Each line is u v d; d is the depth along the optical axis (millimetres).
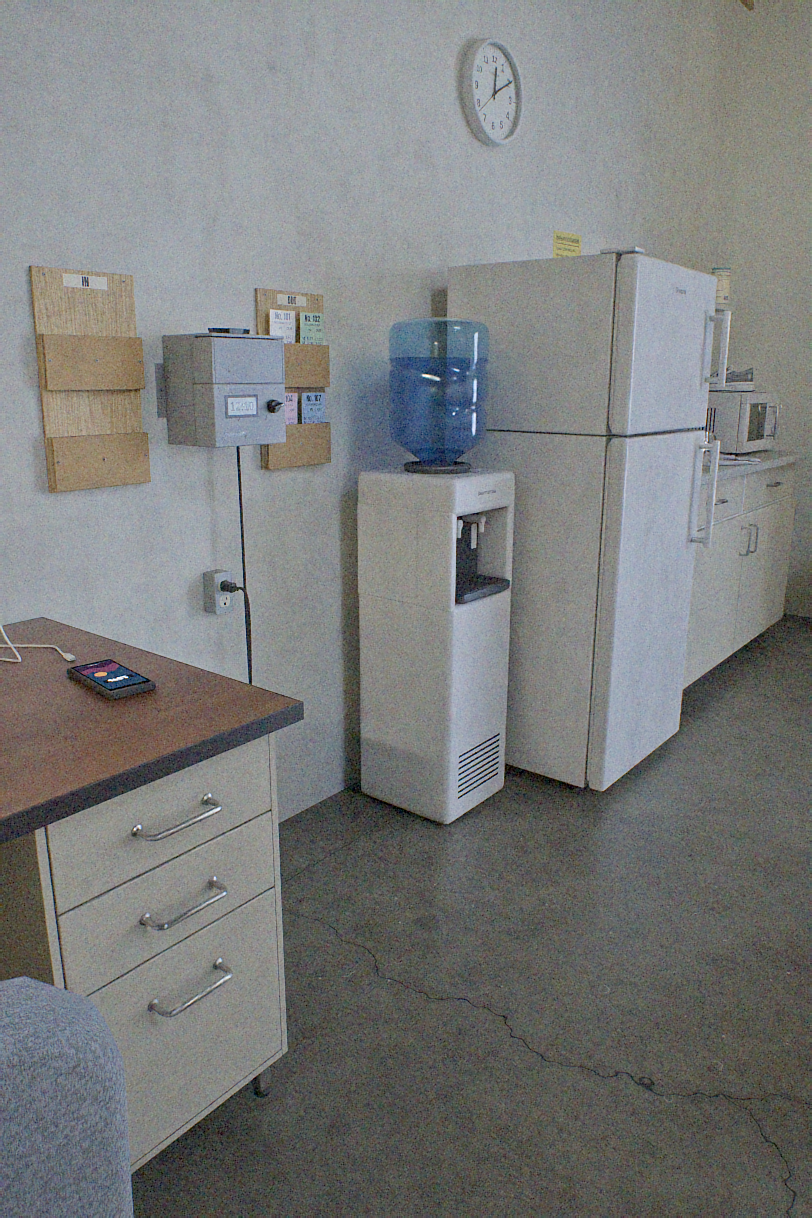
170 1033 1269
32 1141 416
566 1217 1286
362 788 2599
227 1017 1361
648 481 2457
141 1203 1303
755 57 4246
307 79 2103
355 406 2432
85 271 1728
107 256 1769
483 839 2380
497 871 2224
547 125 2963
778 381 4492
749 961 1872
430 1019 1702
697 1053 1612
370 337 2435
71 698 1324
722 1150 1400
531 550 2553
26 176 1611
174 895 1234
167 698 1328
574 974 1834
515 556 2592
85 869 1108
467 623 2329
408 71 2378
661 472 2521
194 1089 1328
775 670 3773
